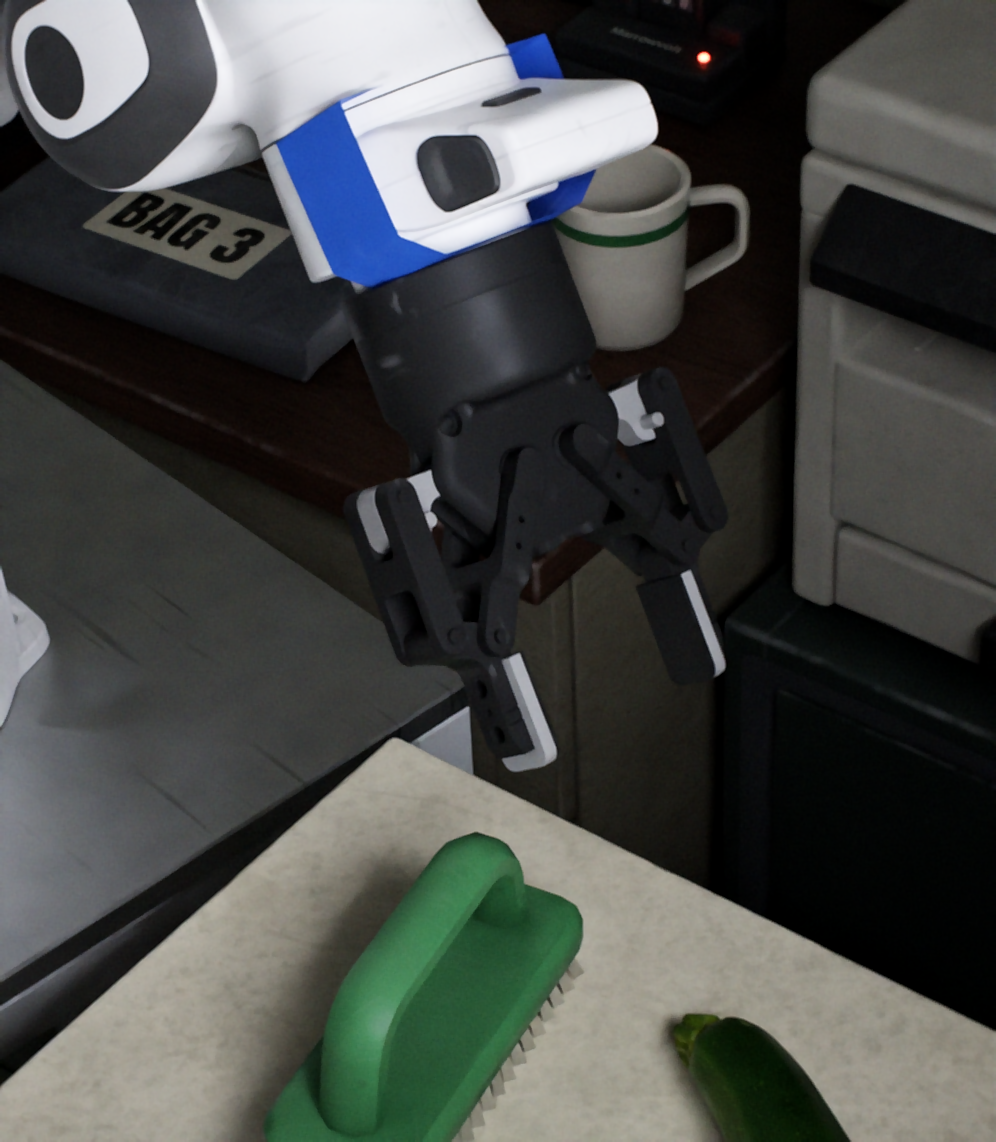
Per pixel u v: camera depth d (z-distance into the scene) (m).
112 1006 1.207
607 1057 1.172
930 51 1.699
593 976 1.204
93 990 1.417
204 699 1.499
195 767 1.463
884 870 1.946
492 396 1.039
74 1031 1.198
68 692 1.508
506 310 1.035
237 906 1.243
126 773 1.463
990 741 1.823
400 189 1.018
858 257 1.694
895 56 1.697
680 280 1.893
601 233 1.847
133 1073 1.180
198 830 1.431
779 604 1.920
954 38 1.707
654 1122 1.147
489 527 1.052
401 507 1.026
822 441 1.825
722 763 2.065
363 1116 1.092
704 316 1.926
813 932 2.022
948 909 1.928
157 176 1.101
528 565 1.047
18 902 1.403
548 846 1.258
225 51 1.051
